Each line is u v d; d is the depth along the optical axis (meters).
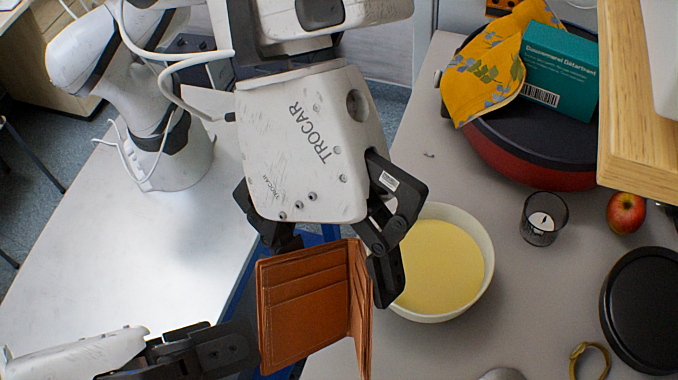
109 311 0.838
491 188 0.728
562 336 0.591
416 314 0.554
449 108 0.709
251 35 0.287
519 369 0.575
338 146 0.317
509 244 0.674
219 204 0.949
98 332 0.815
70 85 0.698
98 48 0.691
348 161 0.317
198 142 0.966
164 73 0.322
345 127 0.314
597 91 0.606
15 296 0.865
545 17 0.654
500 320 0.614
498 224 0.693
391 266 0.343
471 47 0.754
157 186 0.972
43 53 1.835
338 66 0.325
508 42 0.680
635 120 0.193
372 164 0.324
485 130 0.668
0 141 2.209
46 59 0.683
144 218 0.946
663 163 0.179
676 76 0.156
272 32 0.292
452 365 0.589
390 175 0.319
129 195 0.982
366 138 0.326
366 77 2.021
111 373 0.264
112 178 1.012
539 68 0.636
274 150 0.342
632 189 0.195
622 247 0.650
